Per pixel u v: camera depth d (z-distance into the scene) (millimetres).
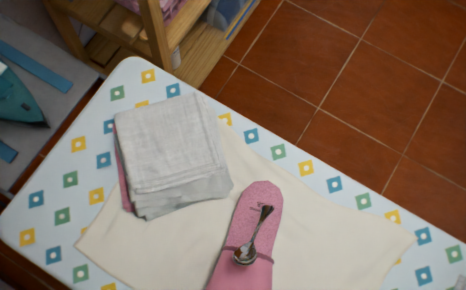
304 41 1861
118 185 754
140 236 730
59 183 756
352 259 720
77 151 772
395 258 720
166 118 771
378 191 1678
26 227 735
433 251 724
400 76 1815
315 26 1882
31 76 824
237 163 766
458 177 1694
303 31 1875
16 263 1600
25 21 1419
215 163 750
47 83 820
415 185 1685
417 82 1808
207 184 742
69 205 745
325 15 1897
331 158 1715
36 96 813
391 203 750
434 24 1885
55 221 737
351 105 1778
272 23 1885
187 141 759
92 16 1337
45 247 725
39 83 820
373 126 1753
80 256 721
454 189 1680
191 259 720
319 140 1736
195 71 1709
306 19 1891
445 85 1804
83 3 1350
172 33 1321
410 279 712
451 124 1756
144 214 728
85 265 717
